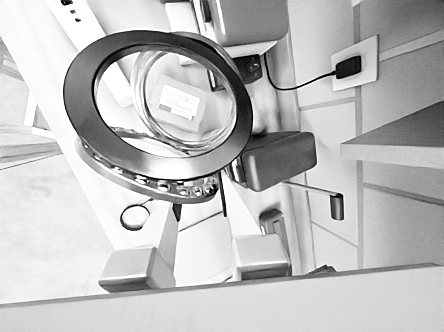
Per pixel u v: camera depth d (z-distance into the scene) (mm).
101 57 84
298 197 617
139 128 420
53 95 351
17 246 1091
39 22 325
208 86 463
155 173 72
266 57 510
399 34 278
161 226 72
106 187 417
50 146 593
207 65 110
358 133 384
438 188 295
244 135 95
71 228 1182
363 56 321
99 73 82
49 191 1100
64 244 1184
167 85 372
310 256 668
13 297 1132
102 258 1292
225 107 492
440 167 128
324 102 432
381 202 385
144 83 136
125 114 404
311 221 616
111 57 87
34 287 1165
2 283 1097
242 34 332
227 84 108
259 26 340
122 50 90
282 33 368
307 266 710
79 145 78
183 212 503
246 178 398
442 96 259
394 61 293
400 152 146
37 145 546
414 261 365
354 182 429
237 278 56
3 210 1034
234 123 98
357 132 385
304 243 676
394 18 277
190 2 388
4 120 966
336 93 398
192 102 397
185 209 504
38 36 328
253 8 329
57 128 363
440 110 212
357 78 341
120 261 56
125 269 53
